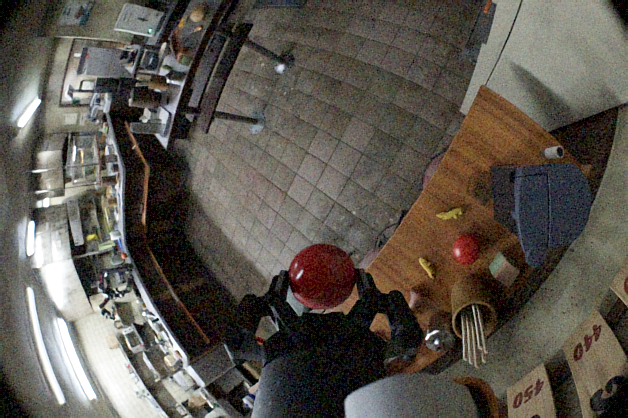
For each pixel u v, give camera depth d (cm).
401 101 126.3
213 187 234.5
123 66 350.0
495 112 35.1
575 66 14.6
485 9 29.6
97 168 207.6
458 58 100.8
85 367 132.4
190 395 219.2
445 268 45.7
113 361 184.3
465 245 38.5
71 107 186.3
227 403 206.5
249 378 278.1
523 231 19.2
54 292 121.9
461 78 103.2
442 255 45.9
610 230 11.2
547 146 29.1
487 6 28.9
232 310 240.0
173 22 174.4
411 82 120.5
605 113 13.2
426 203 46.8
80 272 220.1
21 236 76.2
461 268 43.6
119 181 177.2
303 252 21.0
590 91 14.8
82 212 307.3
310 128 162.7
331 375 7.7
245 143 199.7
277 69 169.7
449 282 45.4
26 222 95.9
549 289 22.7
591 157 20.5
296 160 172.9
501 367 21.9
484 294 33.6
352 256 159.2
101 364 163.9
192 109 129.3
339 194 158.4
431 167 73.1
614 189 11.6
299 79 161.3
